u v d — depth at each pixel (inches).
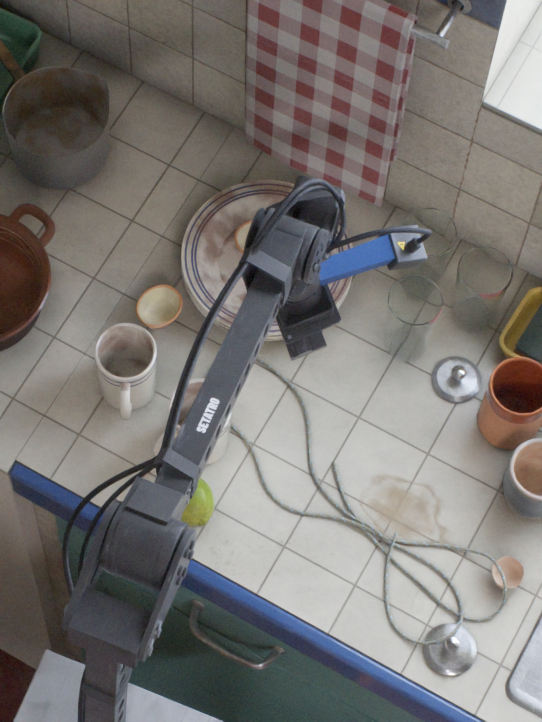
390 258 72.82
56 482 85.70
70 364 88.27
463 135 83.84
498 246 90.07
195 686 103.59
